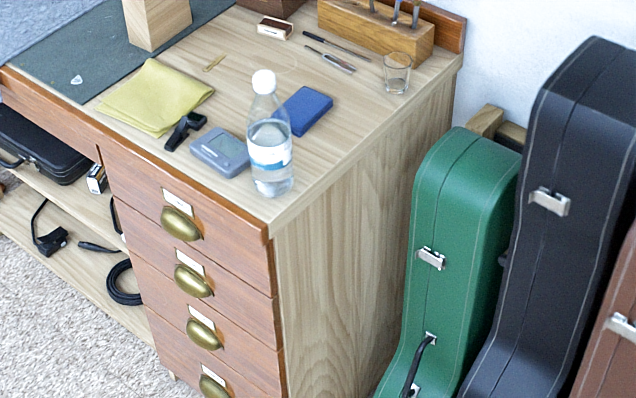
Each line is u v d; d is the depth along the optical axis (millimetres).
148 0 1513
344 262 1582
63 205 1869
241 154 1359
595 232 1132
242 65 1550
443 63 1531
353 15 1540
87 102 1494
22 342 2189
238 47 1589
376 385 2056
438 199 1328
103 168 1872
